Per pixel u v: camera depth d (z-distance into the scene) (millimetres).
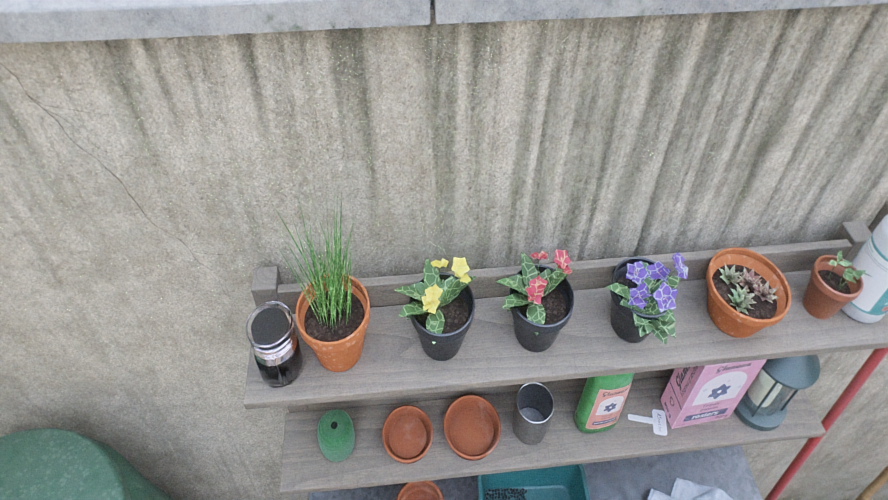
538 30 790
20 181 861
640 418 1231
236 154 869
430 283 945
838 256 979
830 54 865
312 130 856
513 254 1078
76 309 1052
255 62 777
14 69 749
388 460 1172
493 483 1443
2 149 823
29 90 769
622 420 1231
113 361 1161
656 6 750
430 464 1168
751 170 1003
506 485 1451
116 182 879
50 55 741
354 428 1211
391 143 886
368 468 1161
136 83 778
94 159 849
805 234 1130
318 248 1015
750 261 1022
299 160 889
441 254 1058
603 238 1075
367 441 1195
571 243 1075
